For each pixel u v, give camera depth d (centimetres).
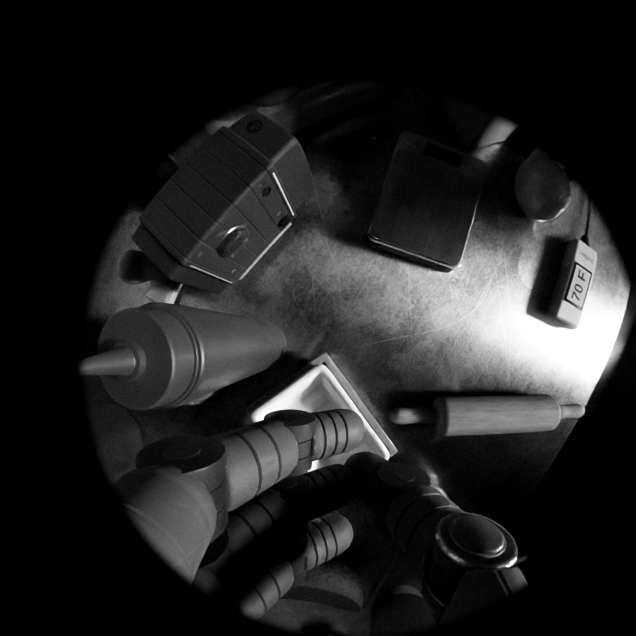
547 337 27.5
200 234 14.9
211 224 14.8
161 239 14.8
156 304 10.6
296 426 11.2
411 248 23.7
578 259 24.8
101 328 25.4
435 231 23.6
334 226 25.4
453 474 28.7
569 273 25.0
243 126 14.4
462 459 28.6
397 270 26.1
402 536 11.0
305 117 21.7
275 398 21.9
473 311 26.8
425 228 23.6
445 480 28.8
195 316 11.5
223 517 7.6
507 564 7.6
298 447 11.3
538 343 27.5
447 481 28.8
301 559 12.3
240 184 14.6
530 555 119.1
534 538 116.8
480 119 20.0
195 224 14.8
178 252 14.9
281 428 10.7
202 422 27.0
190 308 12.1
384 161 24.8
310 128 24.1
